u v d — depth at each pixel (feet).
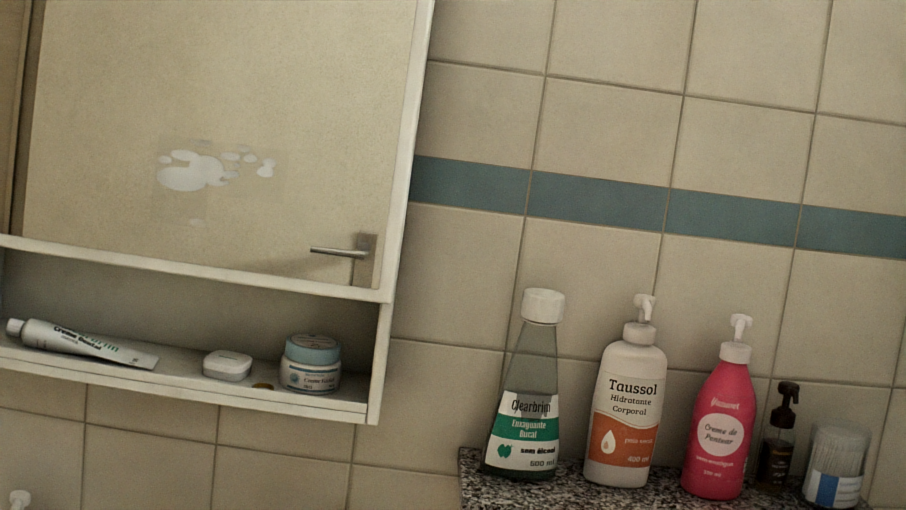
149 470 3.565
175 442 3.565
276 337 3.551
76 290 3.500
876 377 3.707
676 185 3.617
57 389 3.529
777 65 3.614
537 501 3.239
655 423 3.432
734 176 3.628
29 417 3.528
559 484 3.397
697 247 3.635
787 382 3.540
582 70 3.574
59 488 3.550
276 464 3.591
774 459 3.490
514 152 3.576
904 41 3.638
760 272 3.654
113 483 3.560
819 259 3.665
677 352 3.653
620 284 3.626
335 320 3.560
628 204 3.611
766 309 3.664
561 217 3.599
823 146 3.641
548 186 3.590
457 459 3.621
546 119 3.576
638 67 3.585
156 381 3.138
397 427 3.609
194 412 3.563
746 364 3.462
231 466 3.582
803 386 3.691
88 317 3.508
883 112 3.648
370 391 3.182
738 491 3.437
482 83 3.556
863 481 3.731
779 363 3.680
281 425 3.584
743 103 3.614
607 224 3.610
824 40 3.619
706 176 3.622
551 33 3.560
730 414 3.384
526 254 3.600
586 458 3.476
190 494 3.579
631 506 3.285
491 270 3.596
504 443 3.373
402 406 3.606
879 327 3.696
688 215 3.626
